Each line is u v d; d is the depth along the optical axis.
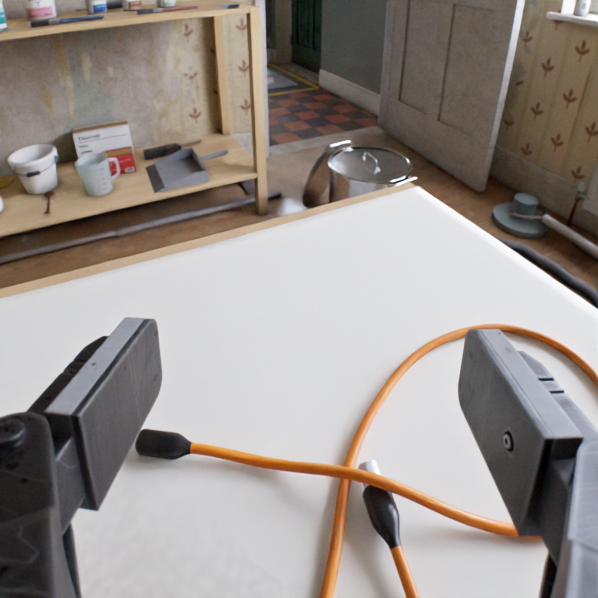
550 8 1.593
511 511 0.067
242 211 1.826
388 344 0.295
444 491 0.204
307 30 3.840
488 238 0.404
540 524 0.060
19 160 1.582
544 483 0.060
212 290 0.348
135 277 0.362
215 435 0.236
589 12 1.605
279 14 4.045
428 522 0.192
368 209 0.455
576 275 1.406
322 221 0.437
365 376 0.272
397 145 2.425
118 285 0.353
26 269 1.479
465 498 0.201
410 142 2.364
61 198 1.545
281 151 2.367
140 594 0.166
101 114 1.831
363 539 0.186
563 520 0.054
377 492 0.195
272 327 0.312
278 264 0.377
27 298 0.336
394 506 0.189
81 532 0.187
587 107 1.550
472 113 1.882
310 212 0.453
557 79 1.641
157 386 0.100
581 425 0.066
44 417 0.062
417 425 0.239
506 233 1.644
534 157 1.828
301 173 2.131
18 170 1.505
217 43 1.855
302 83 3.602
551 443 0.059
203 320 0.318
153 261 0.382
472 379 0.090
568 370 0.266
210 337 0.303
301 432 0.238
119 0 1.589
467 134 1.940
